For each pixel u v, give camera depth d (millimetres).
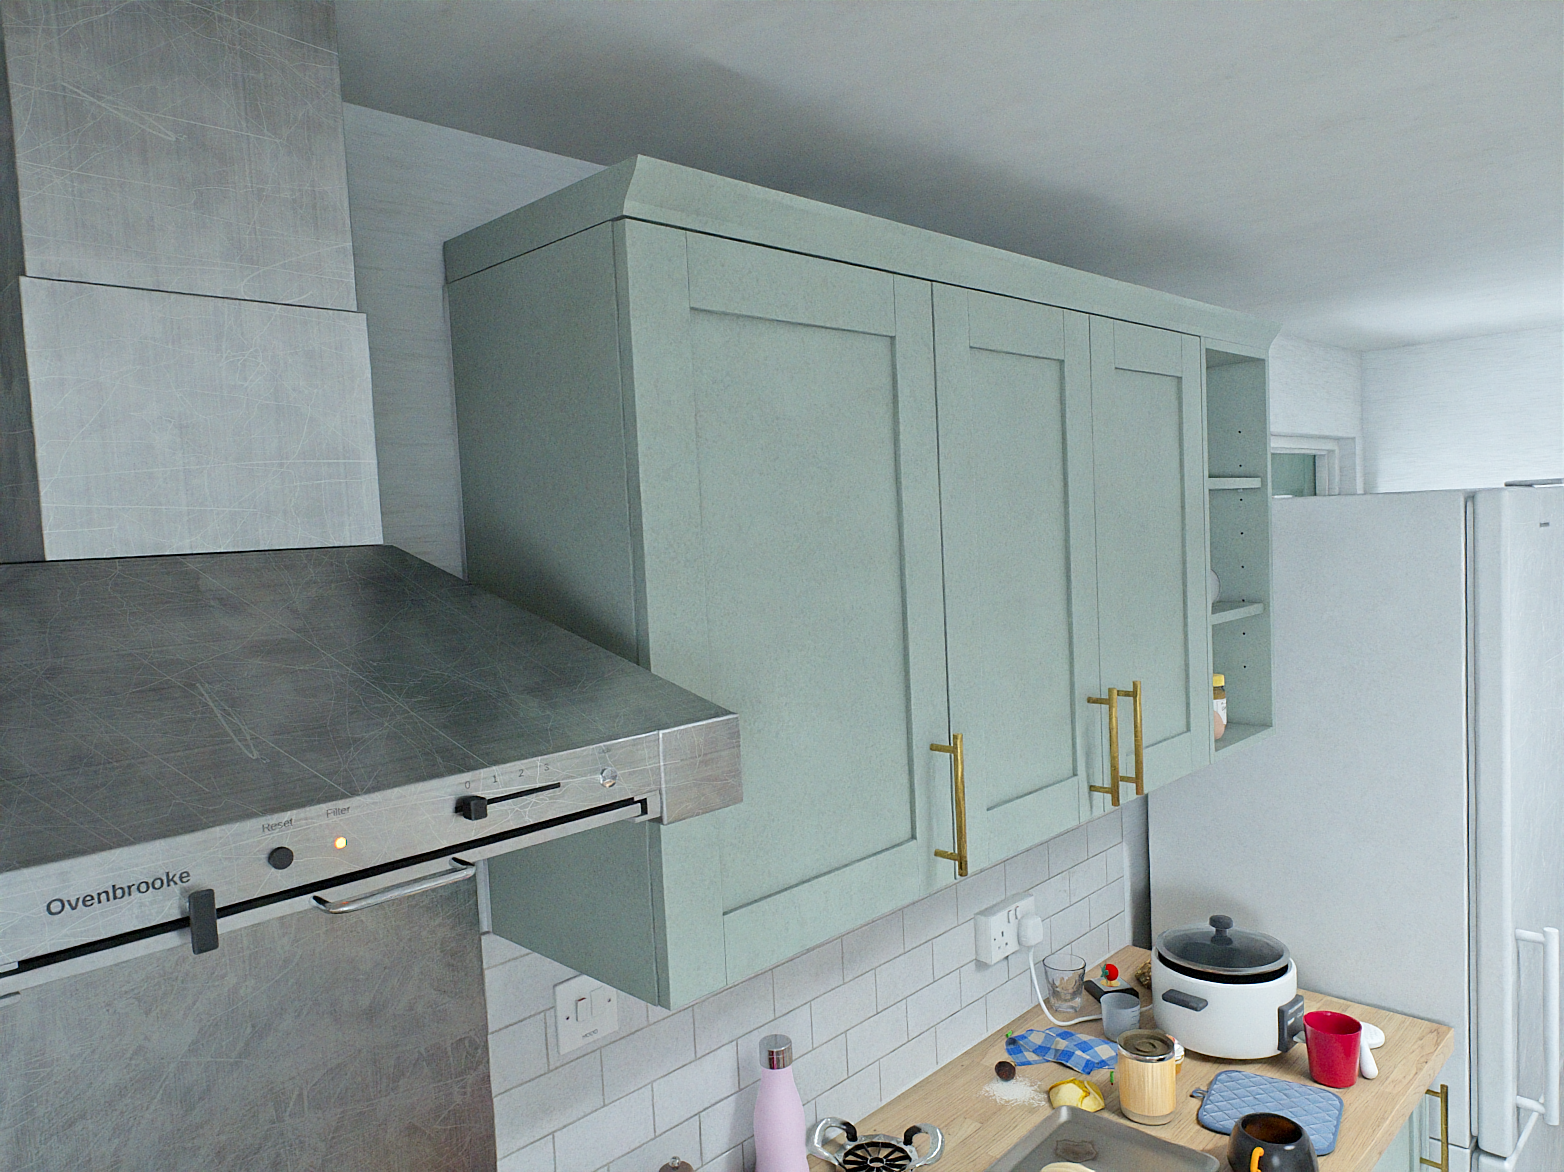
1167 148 1369
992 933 1884
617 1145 1352
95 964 560
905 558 1235
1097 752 1557
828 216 1103
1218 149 1383
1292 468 3285
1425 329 2994
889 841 1232
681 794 831
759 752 1083
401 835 670
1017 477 1414
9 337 753
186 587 760
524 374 1077
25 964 549
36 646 661
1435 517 1859
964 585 1318
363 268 1116
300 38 854
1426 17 1029
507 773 723
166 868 576
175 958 990
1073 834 2145
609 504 995
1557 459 3072
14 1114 904
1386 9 1008
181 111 794
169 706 659
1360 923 1999
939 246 1241
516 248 1067
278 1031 1057
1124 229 1757
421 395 1163
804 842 1131
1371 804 1969
